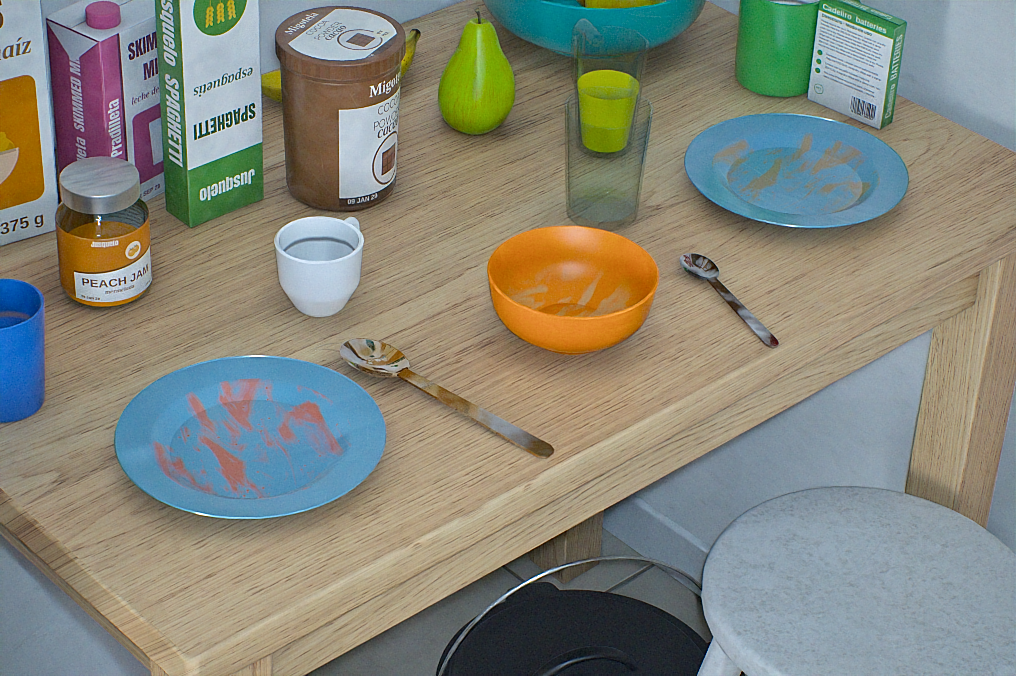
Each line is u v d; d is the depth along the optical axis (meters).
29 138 1.805
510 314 1.713
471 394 1.699
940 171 1.996
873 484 2.389
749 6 2.057
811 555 2.036
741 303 1.804
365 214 1.902
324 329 1.762
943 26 2.095
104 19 1.798
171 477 1.584
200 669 1.461
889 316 1.851
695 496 2.624
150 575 1.519
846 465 2.410
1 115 1.780
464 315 1.785
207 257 1.839
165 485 1.574
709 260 1.851
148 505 1.579
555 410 1.687
